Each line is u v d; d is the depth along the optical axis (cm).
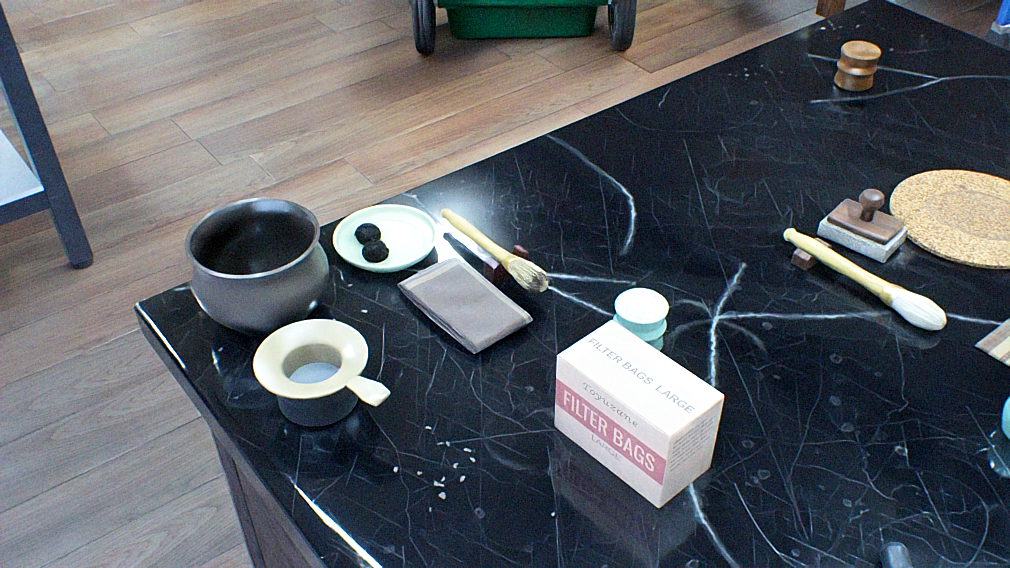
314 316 85.8
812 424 76.1
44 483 177.5
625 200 97.9
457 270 87.6
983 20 307.2
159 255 225.4
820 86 113.9
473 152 255.4
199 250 81.4
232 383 79.9
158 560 165.3
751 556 67.4
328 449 74.7
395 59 292.6
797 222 94.9
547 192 99.0
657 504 70.2
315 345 77.6
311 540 68.8
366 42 300.6
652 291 81.2
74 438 185.3
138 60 293.8
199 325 85.1
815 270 89.6
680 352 82.0
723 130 107.2
